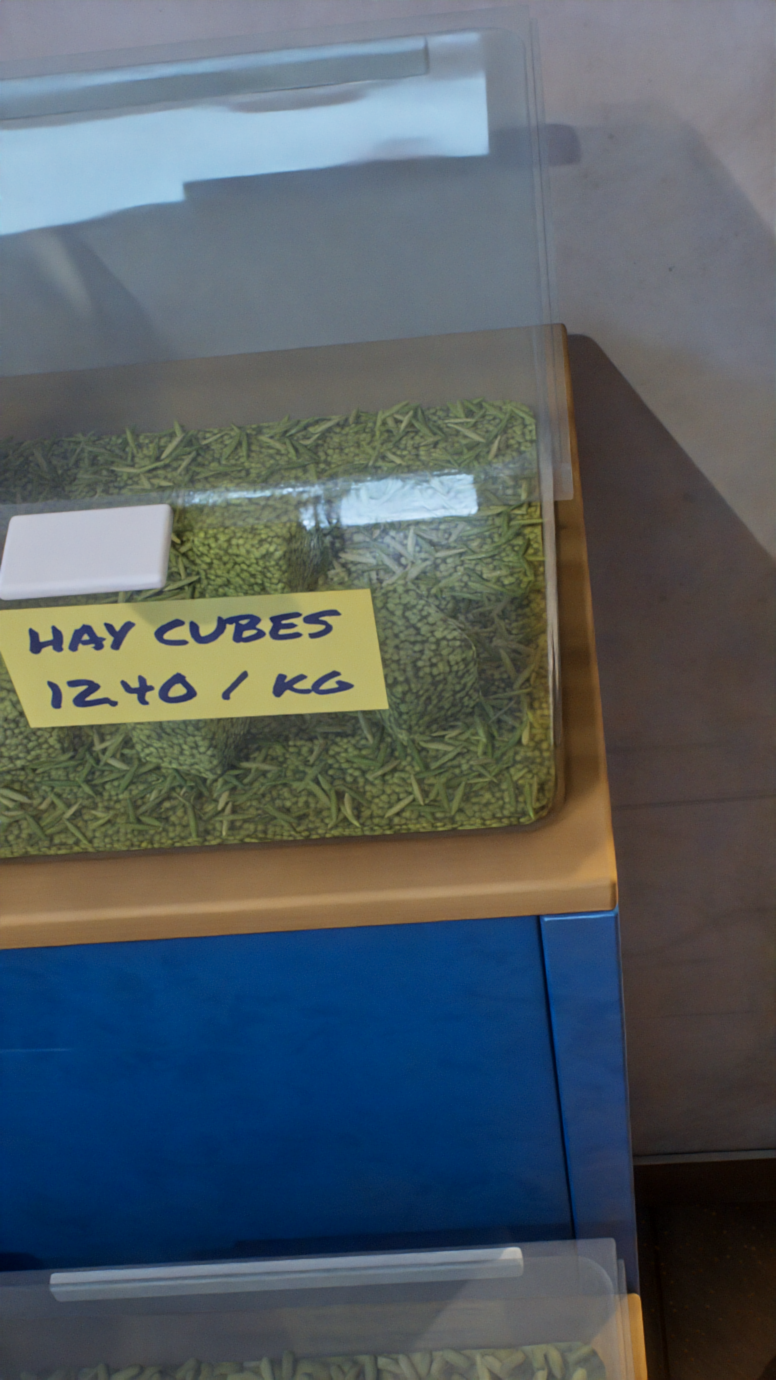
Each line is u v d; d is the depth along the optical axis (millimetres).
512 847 603
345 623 522
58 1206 780
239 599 515
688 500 858
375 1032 670
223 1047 679
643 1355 808
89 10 677
